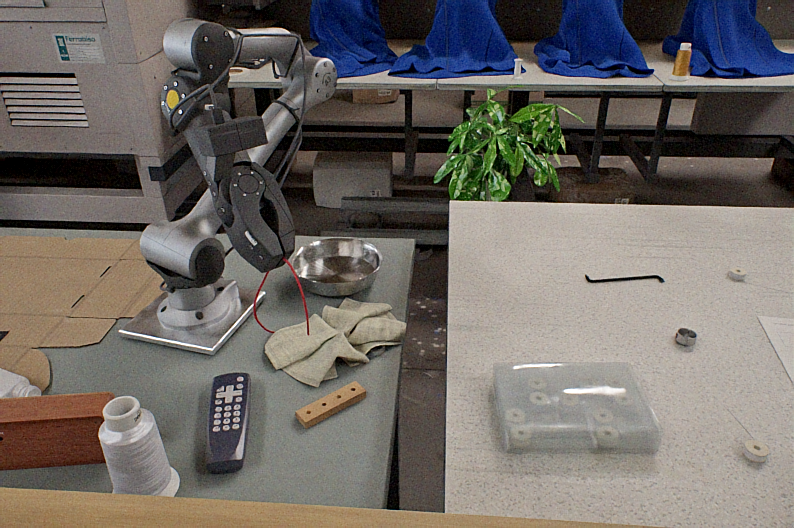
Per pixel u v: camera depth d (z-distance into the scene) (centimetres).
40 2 212.2
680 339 76.0
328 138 328.5
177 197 269.8
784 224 103.4
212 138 68.6
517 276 90.4
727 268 91.6
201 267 86.3
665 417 65.7
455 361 74.0
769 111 311.8
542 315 81.9
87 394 71.1
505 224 104.7
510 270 91.8
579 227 103.4
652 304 83.8
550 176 208.4
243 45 86.8
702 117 315.8
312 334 89.9
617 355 74.6
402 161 368.0
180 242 86.6
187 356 88.2
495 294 86.3
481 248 97.7
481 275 90.7
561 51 240.9
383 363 86.4
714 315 81.5
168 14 242.7
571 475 59.3
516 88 226.1
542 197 321.7
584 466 60.2
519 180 295.1
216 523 50.5
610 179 278.7
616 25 240.0
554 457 61.2
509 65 240.6
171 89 82.0
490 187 198.6
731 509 55.9
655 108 451.9
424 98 482.4
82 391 82.3
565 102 468.1
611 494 57.4
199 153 81.6
